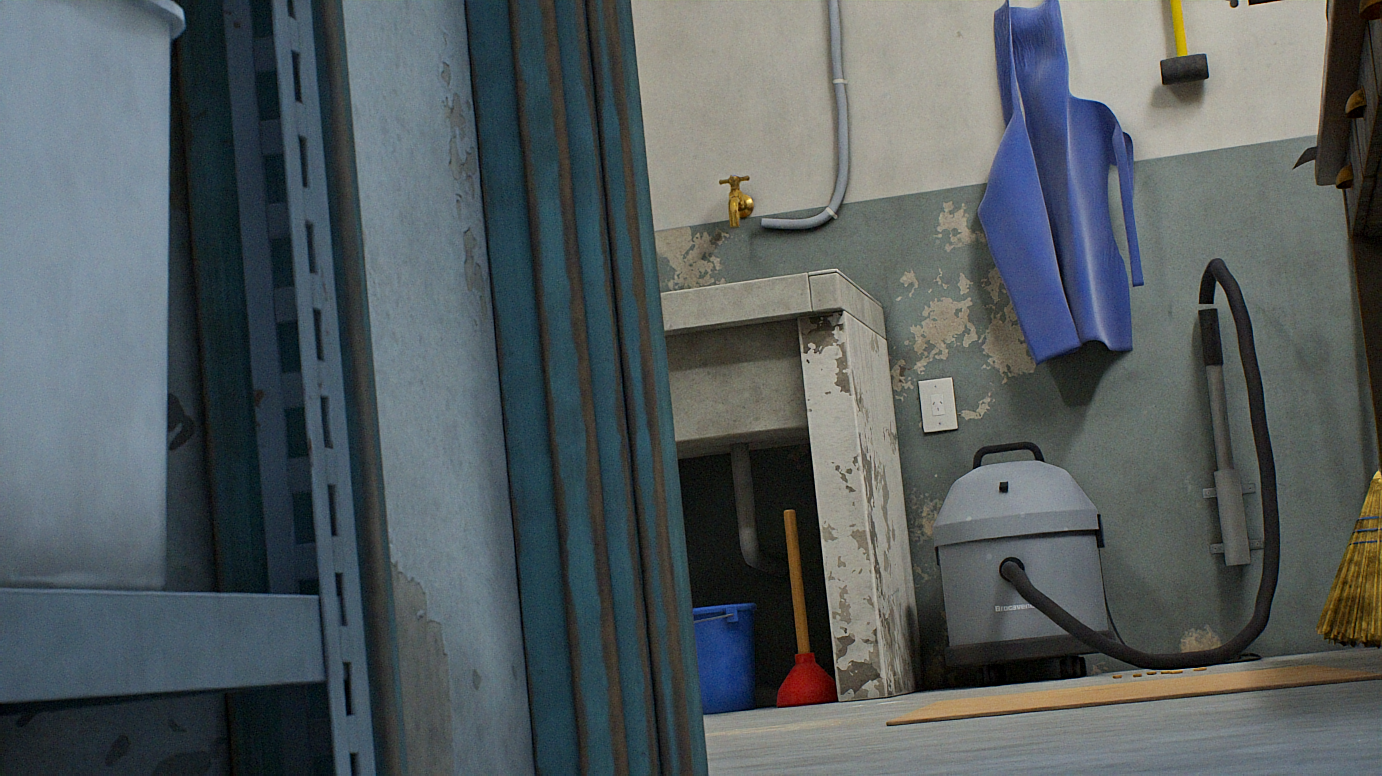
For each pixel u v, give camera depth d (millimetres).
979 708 2965
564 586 1063
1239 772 1281
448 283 1034
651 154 5571
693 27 5576
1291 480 5161
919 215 5406
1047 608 4724
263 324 901
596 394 1074
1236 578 5169
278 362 899
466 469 1026
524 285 1086
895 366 5387
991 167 5331
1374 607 4783
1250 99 5259
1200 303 5174
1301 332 5185
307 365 862
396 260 974
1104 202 5308
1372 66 3188
